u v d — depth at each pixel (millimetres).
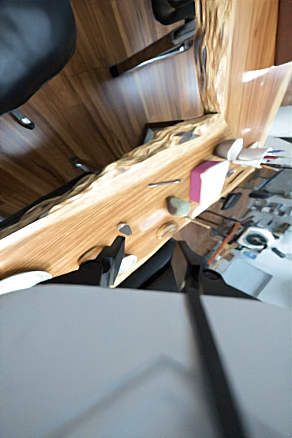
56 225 260
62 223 265
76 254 332
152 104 965
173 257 119
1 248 224
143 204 380
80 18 582
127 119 920
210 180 425
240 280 5000
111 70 723
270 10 281
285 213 4542
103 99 782
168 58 866
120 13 641
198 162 428
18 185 766
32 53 316
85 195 261
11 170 715
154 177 347
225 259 5428
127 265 497
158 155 315
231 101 363
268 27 302
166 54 828
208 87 322
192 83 1061
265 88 424
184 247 103
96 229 326
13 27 280
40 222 239
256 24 279
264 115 519
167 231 511
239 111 409
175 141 328
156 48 538
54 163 811
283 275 4710
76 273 67
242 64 316
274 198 4537
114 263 83
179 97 1060
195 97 1148
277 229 5817
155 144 318
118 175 281
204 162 448
